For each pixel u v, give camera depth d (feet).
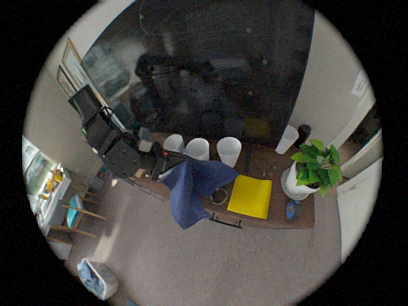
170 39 0.691
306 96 1.096
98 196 4.855
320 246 1.860
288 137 1.415
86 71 1.142
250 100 0.965
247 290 1.773
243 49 0.627
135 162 0.637
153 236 3.378
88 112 0.629
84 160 5.144
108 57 0.906
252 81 0.812
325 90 0.883
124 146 0.562
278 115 0.962
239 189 1.326
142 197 4.481
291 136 1.354
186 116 1.439
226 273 2.288
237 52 0.662
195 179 1.483
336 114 0.996
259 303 1.364
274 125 1.073
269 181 1.250
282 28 0.396
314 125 1.339
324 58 0.625
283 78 0.677
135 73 1.067
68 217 2.620
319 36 0.485
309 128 1.259
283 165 1.392
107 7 0.609
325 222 2.261
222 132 1.460
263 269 2.105
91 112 0.617
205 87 1.013
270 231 2.814
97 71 1.120
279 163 1.426
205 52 0.735
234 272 2.263
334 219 2.152
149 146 0.752
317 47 0.587
